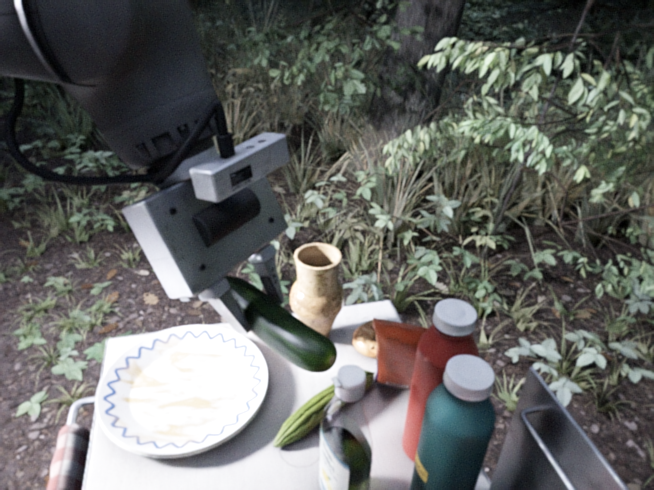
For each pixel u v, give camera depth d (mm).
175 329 867
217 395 770
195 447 677
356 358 855
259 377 786
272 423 742
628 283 1733
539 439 492
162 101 400
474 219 2601
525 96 2675
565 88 2853
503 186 2754
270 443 714
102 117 409
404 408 771
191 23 419
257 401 744
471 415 505
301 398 782
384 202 2733
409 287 2192
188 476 670
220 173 384
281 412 759
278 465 686
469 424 506
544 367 1755
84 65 356
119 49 356
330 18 2674
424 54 2820
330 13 6326
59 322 2047
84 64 355
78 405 799
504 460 605
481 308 2165
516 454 578
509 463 595
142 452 671
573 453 480
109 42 351
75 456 724
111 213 2688
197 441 690
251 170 410
